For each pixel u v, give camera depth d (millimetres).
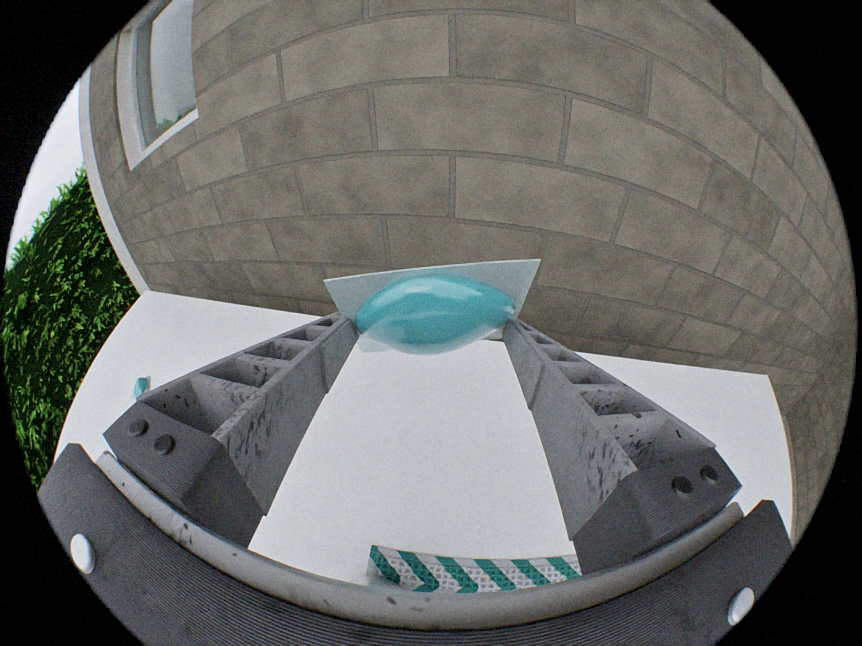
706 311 472
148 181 494
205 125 379
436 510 246
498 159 401
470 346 400
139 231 682
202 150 431
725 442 229
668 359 628
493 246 531
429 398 343
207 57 234
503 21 213
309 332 79
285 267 689
